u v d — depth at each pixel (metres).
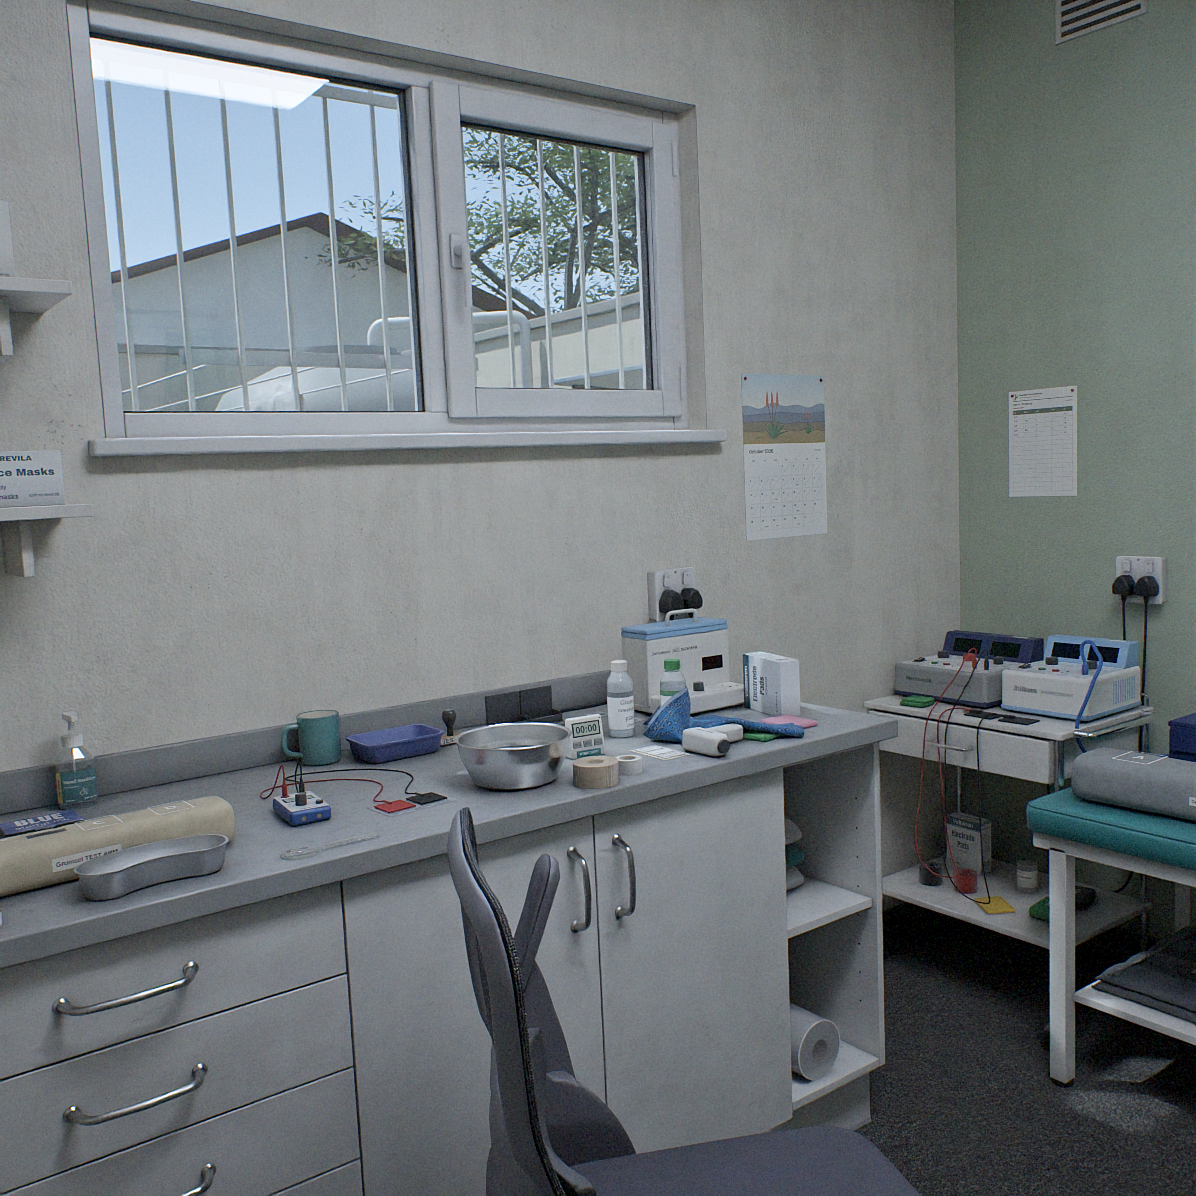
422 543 2.383
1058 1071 2.620
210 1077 1.561
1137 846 2.390
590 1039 1.952
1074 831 2.504
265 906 1.593
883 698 3.202
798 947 2.616
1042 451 3.208
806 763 2.537
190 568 2.103
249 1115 1.598
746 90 2.839
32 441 1.934
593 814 1.897
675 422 2.853
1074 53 3.018
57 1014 1.437
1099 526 3.096
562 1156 1.686
